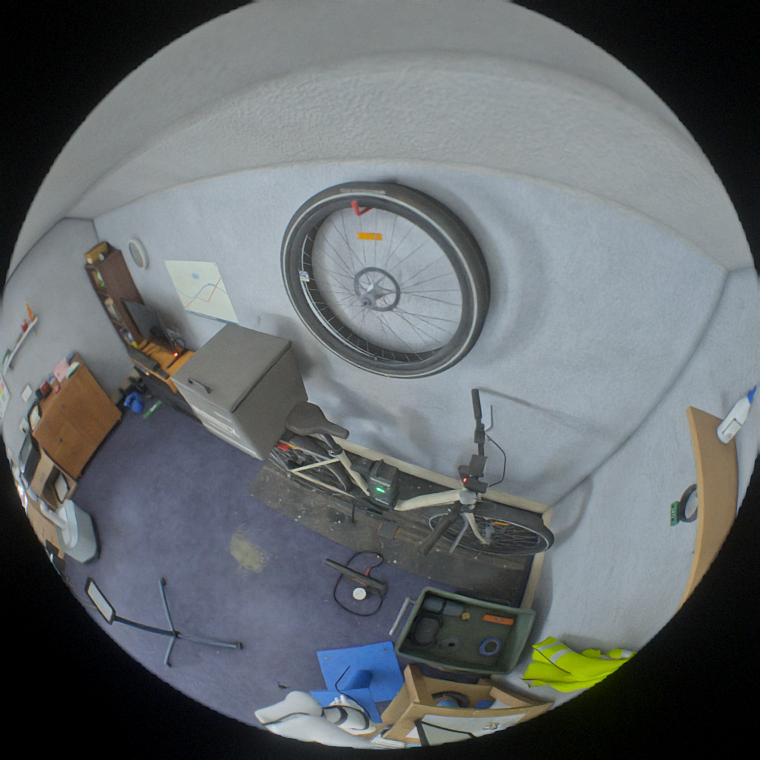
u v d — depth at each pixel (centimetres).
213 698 61.1
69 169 21.9
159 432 216.6
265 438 118.2
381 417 161.2
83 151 19.6
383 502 140.3
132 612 98.0
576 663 37.3
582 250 65.5
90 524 134.3
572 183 53.8
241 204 99.7
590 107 26.2
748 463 19.5
